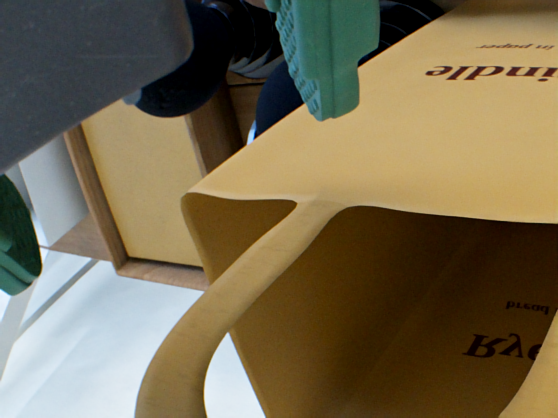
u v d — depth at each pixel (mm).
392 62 284
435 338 354
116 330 768
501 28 314
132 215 562
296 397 279
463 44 296
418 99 240
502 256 410
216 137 475
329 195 185
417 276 377
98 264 901
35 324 785
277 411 267
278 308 262
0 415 639
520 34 301
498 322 360
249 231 239
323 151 211
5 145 51
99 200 565
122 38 52
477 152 197
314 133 226
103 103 58
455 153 198
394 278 350
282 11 135
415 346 352
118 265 599
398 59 287
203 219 216
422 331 362
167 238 560
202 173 471
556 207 166
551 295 374
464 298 380
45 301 828
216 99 468
